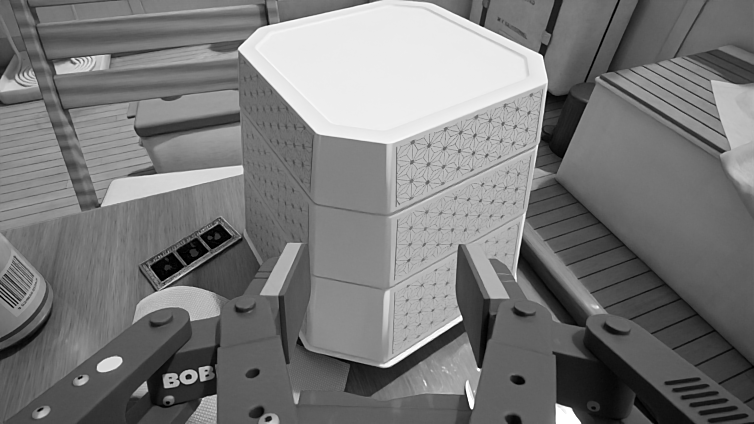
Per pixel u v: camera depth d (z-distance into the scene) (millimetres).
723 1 1365
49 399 74
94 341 315
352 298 239
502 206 251
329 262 226
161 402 96
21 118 1862
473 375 295
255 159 270
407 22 278
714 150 977
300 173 208
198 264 362
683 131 1034
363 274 225
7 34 2034
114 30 750
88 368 81
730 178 917
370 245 212
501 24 2004
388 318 244
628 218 1268
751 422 66
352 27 271
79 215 411
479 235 253
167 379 94
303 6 2569
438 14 286
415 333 271
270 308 100
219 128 1288
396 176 187
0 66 2217
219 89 815
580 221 1385
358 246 214
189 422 217
